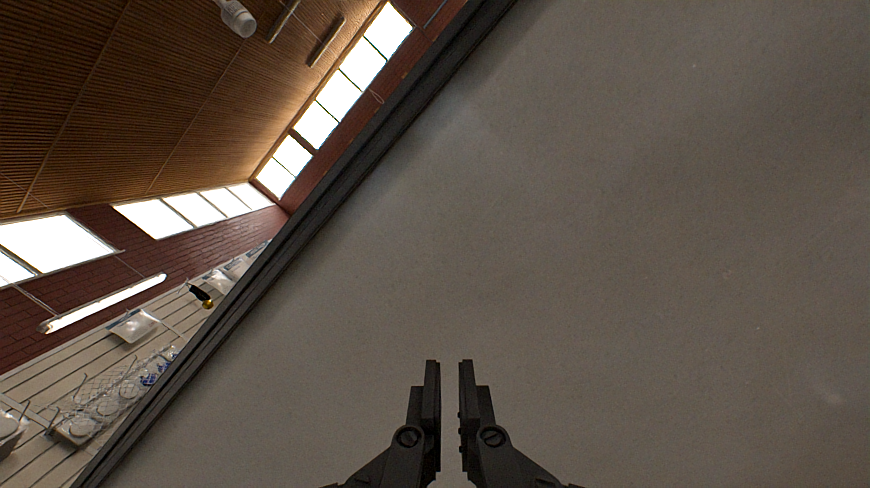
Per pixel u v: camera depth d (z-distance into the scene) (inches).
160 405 11.32
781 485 12.71
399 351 11.36
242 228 293.81
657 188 9.56
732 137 9.11
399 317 10.98
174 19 160.00
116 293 136.00
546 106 8.99
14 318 138.25
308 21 245.09
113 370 88.75
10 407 70.84
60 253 172.27
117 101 167.14
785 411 11.71
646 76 8.72
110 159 190.68
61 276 162.31
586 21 8.39
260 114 284.86
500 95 8.94
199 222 263.89
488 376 11.58
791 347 10.97
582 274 10.39
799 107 8.85
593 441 12.30
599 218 9.86
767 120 8.97
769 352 11.04
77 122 158.33
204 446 12.82
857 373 11.20
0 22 111.10
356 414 12.19
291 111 328.11
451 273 10.48
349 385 11.82
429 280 10.57
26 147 148.00
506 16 8.40
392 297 10.77
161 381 11.03
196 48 182.47
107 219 203.27
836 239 9.87
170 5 153.04
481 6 7.85
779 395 11.52
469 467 4.88
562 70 8.73
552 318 10.86
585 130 9.15
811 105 8.83
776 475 12.57
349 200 9.87
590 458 12.54
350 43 319.54
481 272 10.45
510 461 4.30
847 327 10.71
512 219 9.93
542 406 11.89
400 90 8.26
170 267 210.94
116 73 156.09
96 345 90.06
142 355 96.41
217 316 10.26
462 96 8.97
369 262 10.44
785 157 9.23
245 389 11.98
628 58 8.61
